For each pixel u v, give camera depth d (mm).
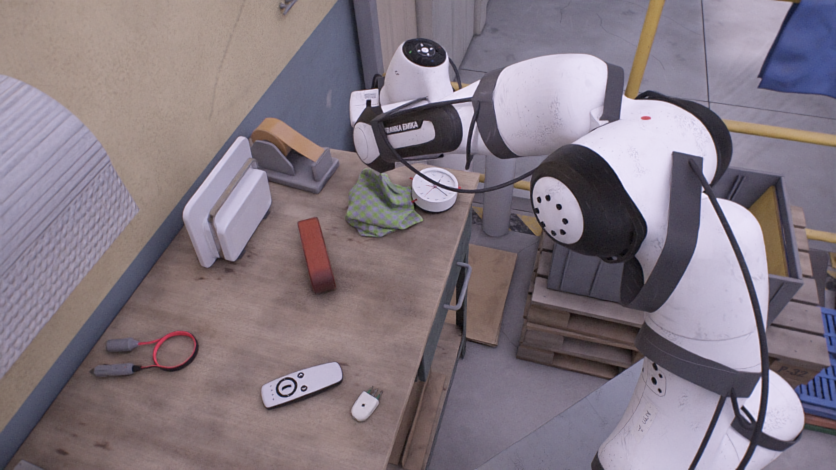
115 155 1003
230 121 1329
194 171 1233
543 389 1845
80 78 900
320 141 1842
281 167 1274
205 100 1223
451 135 666
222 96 1279
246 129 1402
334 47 1808
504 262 2162
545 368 1894
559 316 1647
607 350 1768
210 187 1053
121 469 883
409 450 1556
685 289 491
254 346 1020
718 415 515
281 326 1046
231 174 1121
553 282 1602
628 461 579
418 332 1027
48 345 937
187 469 880
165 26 1062
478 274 2130
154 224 1139
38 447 910
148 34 1024
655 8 1603
